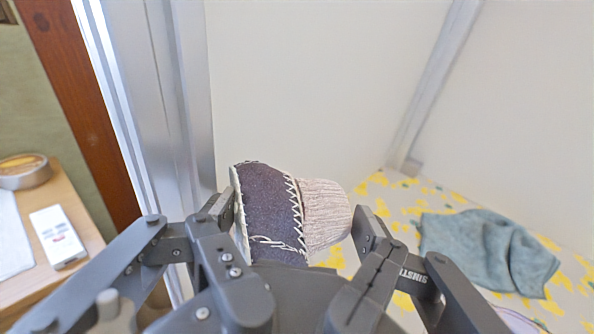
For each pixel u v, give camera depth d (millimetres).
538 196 488
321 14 217
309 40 221
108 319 69
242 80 189
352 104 345
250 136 225
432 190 586
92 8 91
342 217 151
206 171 154
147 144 118
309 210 147
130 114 108
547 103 433
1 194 570
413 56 428
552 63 413
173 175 138
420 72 499
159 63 113
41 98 635
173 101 127
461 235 446
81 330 63
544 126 446
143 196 159
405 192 565
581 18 376
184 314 68
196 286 96
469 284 94
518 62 440
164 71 116
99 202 871
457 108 528
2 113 597
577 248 476
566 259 460
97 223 902
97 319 69
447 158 577
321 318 71
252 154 240
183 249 107
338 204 151
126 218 978
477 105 502
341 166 430
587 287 413
